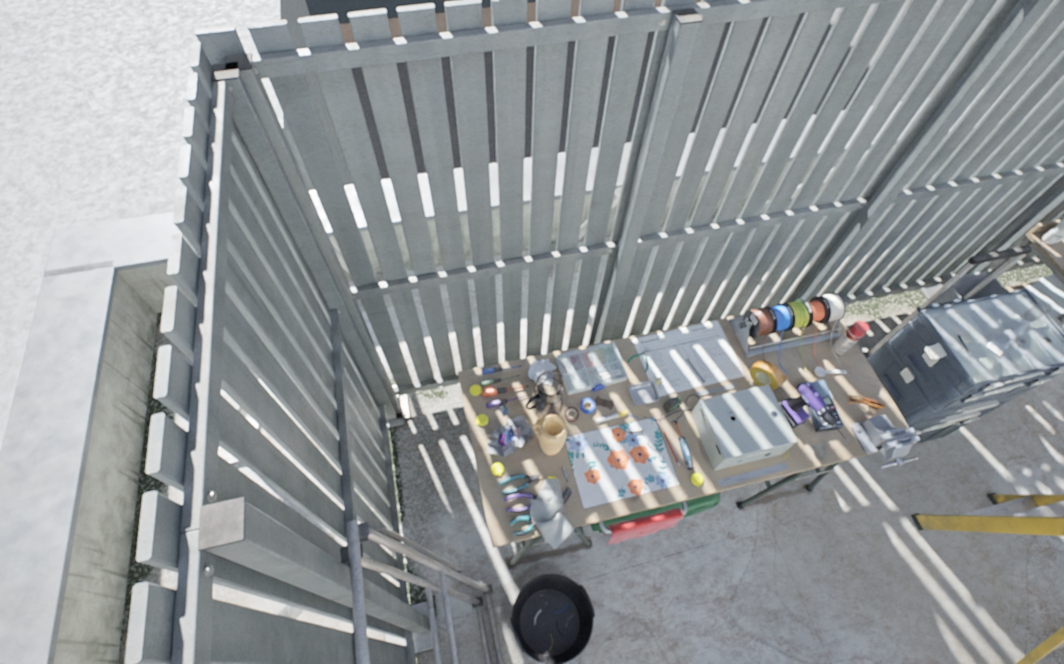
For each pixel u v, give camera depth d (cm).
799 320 244.9
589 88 172.6
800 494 301.8
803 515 296.1
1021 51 202.8
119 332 307.2
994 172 267.9
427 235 210.6
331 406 192.0
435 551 282.9
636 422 235.1
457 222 208.5
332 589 126.8
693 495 220.0
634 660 260.4
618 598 273.7
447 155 181.3
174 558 79.4
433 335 270.1
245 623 97.1
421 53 147.5
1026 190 289.7
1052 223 290.2
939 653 264.5
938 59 196.6
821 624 269.7
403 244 352.2
